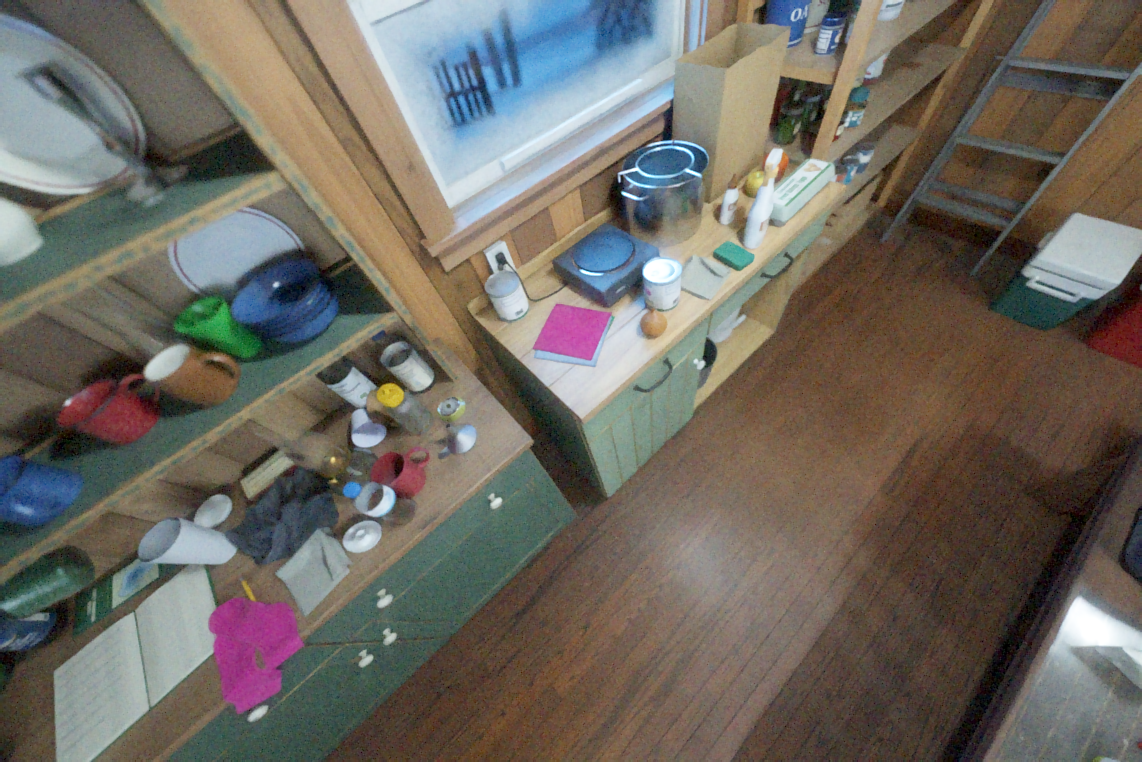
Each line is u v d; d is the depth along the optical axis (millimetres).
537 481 1131
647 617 1424
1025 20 1562
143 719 738
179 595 853
